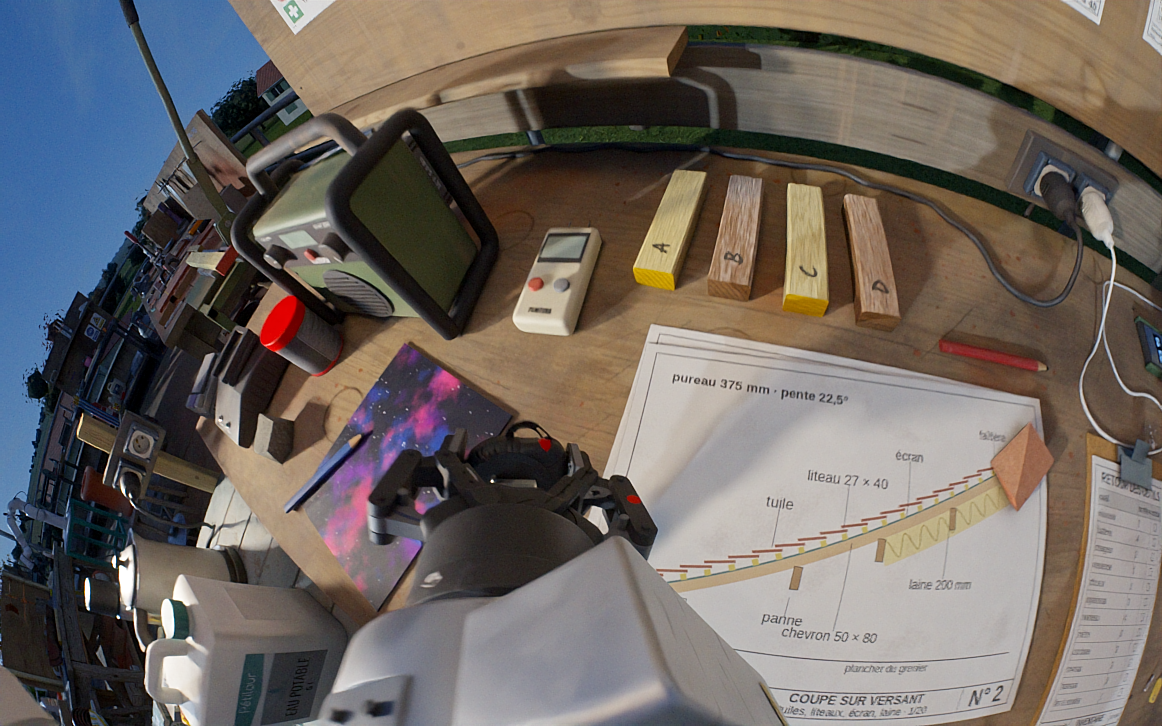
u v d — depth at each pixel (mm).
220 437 499
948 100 236
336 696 55
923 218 324
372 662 61
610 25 350
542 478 243
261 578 458
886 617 185
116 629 1013
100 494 990
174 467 504
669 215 388
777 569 233
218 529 536
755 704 56
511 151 595
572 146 551
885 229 334
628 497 201
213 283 763
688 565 255
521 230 482
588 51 329
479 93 379
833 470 253
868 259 298
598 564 59
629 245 419
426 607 75
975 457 208
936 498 210
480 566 103
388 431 390
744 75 353
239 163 939
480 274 438
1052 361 201
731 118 415
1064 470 157
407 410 395
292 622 326
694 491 281
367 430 399
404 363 428
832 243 347
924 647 158
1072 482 147
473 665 51
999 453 196
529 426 255
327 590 320
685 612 65
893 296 274
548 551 115
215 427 517
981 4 118
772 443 279
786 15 260
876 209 319
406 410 395
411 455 202
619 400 338
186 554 389
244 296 2094
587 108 484
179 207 1642
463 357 410
